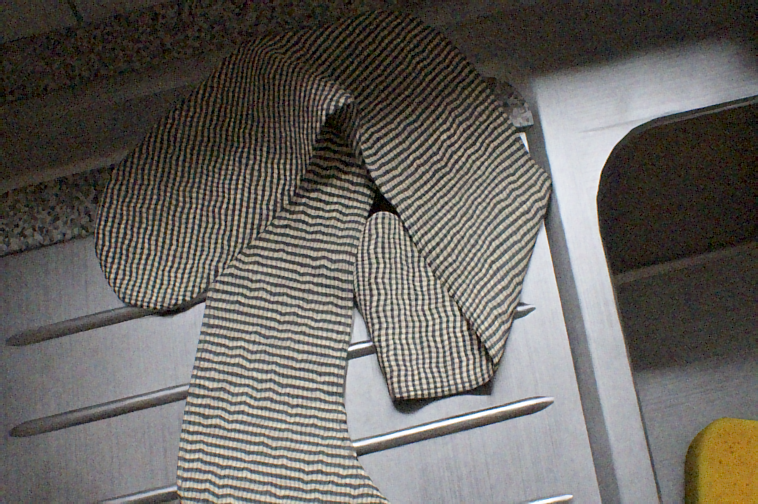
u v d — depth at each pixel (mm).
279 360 501
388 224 507
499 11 555
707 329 689
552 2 555
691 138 552
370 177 512
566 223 514
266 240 522
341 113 517
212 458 488
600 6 552
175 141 539
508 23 552
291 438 490
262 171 526
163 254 525
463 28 553
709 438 618
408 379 489
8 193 541
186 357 510
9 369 514
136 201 531
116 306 521
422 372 494
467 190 520
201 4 571
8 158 545
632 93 535
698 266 704
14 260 533
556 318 505
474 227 509
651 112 530
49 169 541
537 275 513
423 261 514
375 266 499
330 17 563
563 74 540
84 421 502
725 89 532
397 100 538
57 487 493
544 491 479
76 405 506
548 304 508
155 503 487
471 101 537
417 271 512
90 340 516
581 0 554
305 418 494
